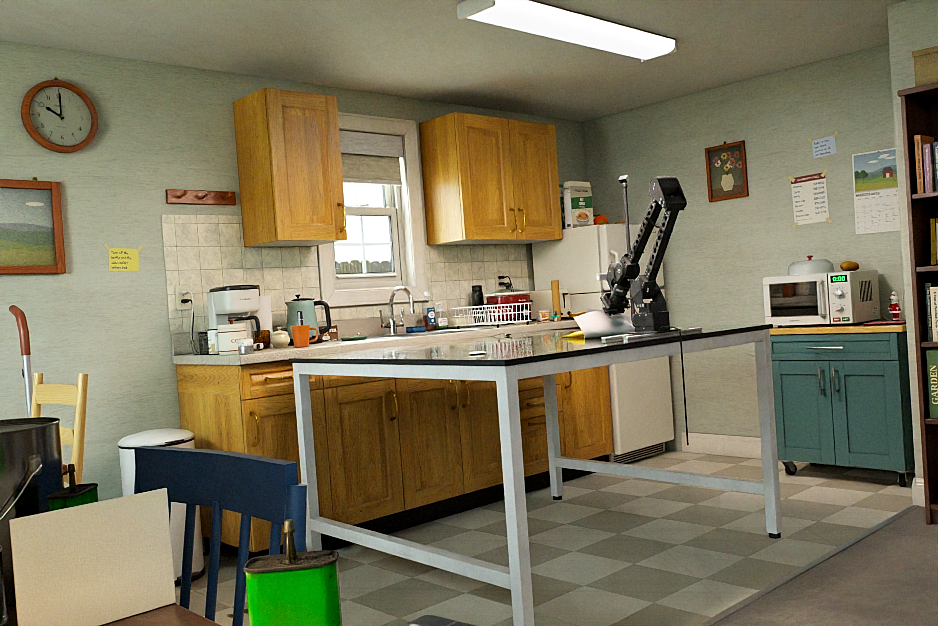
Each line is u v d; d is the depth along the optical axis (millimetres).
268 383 3595
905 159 3571
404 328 4831
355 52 3992
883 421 4232
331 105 4185
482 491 4482
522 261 5521
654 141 5574
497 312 4919
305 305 4141
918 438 3889
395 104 4867
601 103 5447
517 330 4563
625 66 4587
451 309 5093
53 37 3494
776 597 2902
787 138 4927
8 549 1001
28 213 3533
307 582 646
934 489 3637
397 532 4081
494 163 4935
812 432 4498
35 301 3547
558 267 5376
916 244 3590
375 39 3820
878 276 4612
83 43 3594
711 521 3886
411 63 4240
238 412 3536
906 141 3564
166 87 3957
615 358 2920
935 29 3727
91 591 905
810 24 4063
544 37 3969
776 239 5015
